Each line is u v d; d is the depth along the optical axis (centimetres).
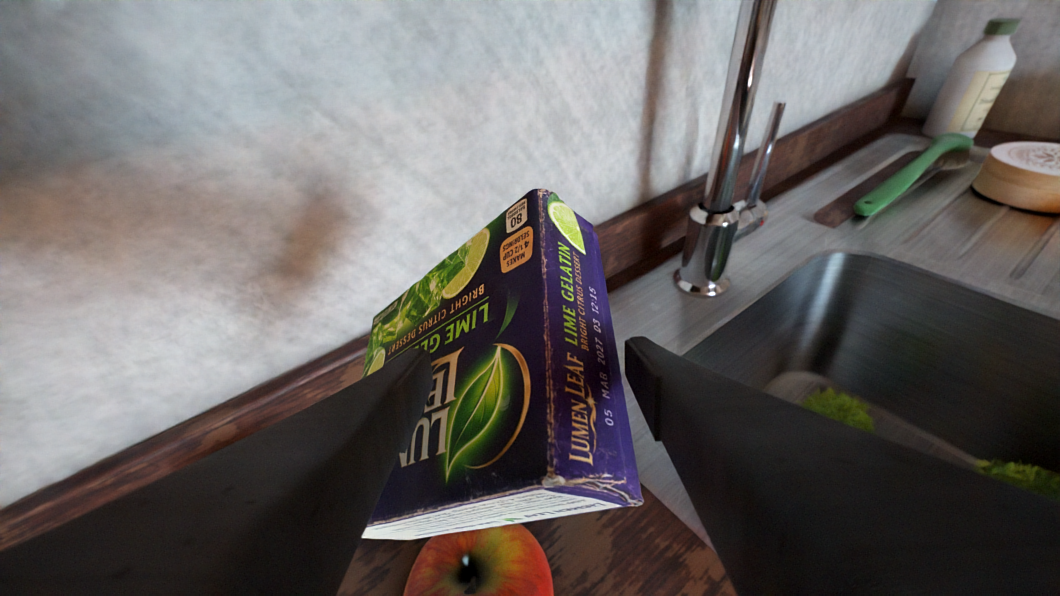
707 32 40.3
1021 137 65.1
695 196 48.7
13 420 22.7
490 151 32.3
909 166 54.7
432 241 32.9
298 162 25.1
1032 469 36.7
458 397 9.8
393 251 31.4
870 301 46.9
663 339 37.8
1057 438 39.0
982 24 65.0
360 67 24.7
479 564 19.8
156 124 20.7
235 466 5.1
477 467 8.5
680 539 25.4
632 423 31.4
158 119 20.7
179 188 22.4
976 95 62.2
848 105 64.8
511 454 8.0
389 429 7.3
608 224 42.9
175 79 20.4
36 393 22.7
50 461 24.5
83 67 18.5
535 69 31.4
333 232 28.1
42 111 18.4
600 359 9.5
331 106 24.8
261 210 25.1
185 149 21.8
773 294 43.2
